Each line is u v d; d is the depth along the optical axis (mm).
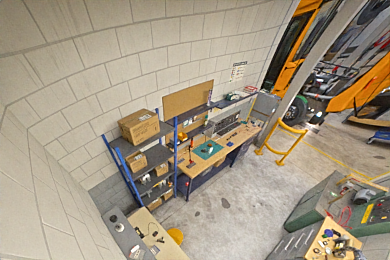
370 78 2281
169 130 1535
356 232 1398
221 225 2681
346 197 1765
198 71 1544
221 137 2612
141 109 1439
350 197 1756
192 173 2241
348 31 7841
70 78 904
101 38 824
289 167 3222
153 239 1768
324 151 3417
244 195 2954
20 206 396
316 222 1709
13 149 555
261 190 2971
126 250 1310
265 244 2403
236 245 2462
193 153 2479
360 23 5896
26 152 688
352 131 3792
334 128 3951
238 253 2390
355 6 1497
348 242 1194
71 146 1316
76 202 1037
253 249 2390
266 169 3255
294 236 1989
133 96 1340
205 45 1312
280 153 2992
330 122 4150
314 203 1910
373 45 5537
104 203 2291
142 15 849
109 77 1072
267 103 2814
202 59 1438
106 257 839
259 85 2567
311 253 1360
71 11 667
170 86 1501
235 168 3360
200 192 3113
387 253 1063
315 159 3287
